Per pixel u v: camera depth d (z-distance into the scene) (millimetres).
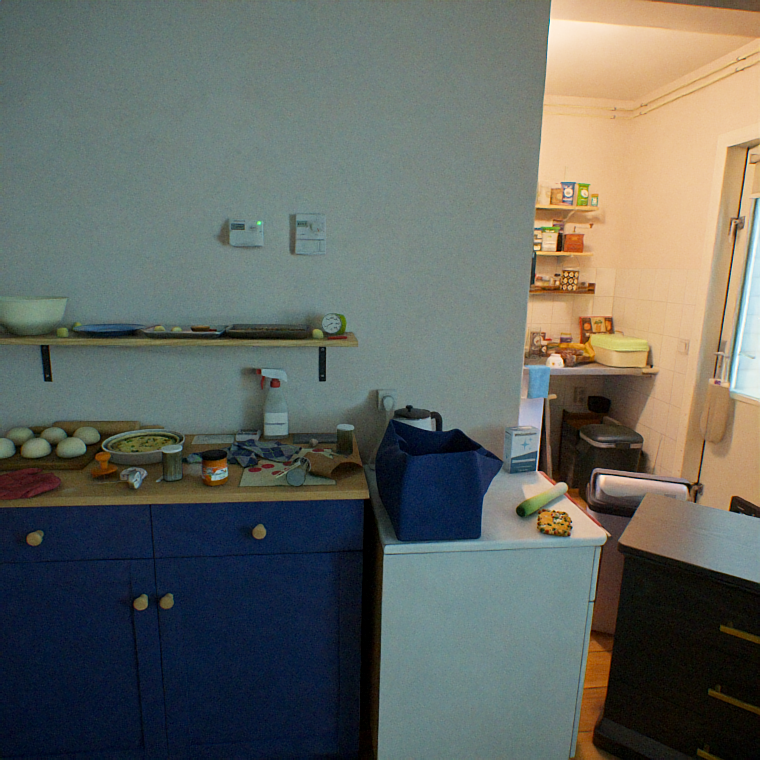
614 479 2166
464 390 1915
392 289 1814
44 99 1581
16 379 1734
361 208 1749
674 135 3221
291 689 1525
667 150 3286
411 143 1725
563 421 3848
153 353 1767
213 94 1631
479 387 1920
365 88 1676
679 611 1516
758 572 1423
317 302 1794
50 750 1478
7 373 1727
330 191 1727
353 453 1680
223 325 1746
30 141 1600
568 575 1433
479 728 1503
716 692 1453
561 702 1517
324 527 1426
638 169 3582
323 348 1823
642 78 3197
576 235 3593
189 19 1582
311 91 1660
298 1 1606
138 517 1363
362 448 1916
